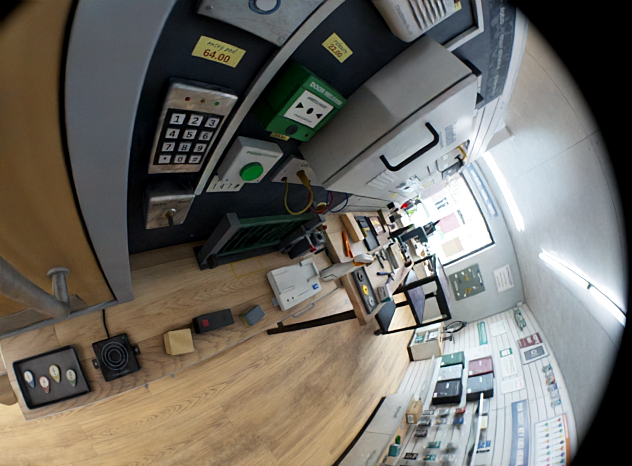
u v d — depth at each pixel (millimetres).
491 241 2103
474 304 2454
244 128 263
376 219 1448
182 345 383
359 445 1434
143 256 500
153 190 264
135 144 201
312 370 1663
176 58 119
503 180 1227
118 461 641
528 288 1360
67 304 128
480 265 2295
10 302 108
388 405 1815
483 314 2306
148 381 396
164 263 529
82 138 53
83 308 258
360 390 1907
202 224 518
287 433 1302
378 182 388
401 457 1176
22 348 227
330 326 1977
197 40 107
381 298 1035
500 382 1036
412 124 195
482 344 1824
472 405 1132
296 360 1614
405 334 2988
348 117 261
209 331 533
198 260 584
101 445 636
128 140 70
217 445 1018
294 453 1248
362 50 151
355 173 310
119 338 385
